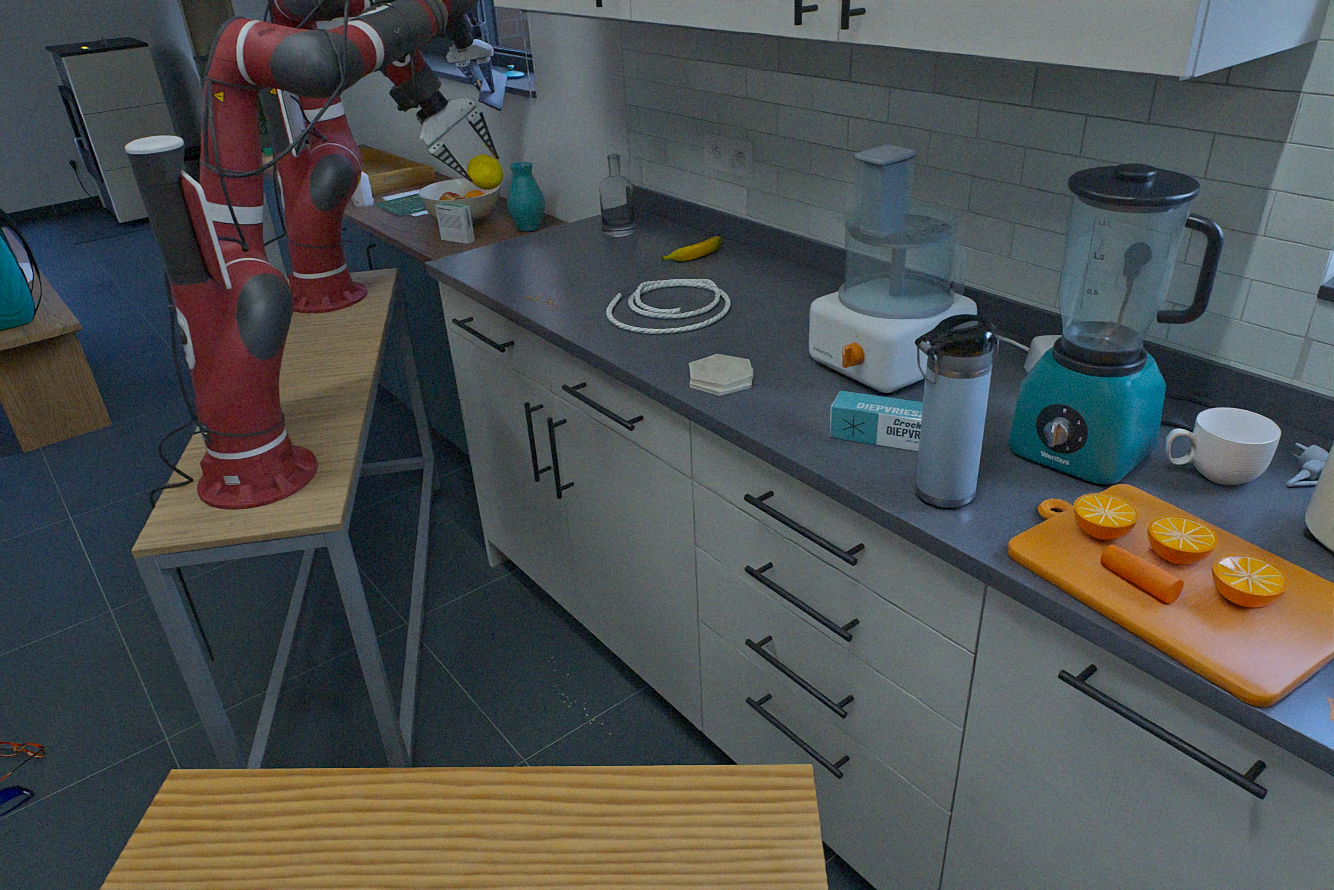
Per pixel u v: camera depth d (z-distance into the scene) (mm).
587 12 1875
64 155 6174
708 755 2101
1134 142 1468
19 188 6090
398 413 3581
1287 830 1004
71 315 3392
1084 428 1284
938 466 1248
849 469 1381
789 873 975
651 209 2506
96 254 5473
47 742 2234
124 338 4358
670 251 2245
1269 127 1315
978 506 1284
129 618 2614
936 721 1399
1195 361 1502
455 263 2249
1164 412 1476
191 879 1004
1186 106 1390
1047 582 1141
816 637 1567
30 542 2959
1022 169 1635
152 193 1446
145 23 6182
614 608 2160
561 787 1083
